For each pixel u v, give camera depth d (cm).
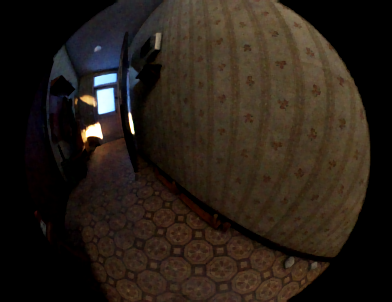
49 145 37.4
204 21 26.2
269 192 40.4
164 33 47.8
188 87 55.2
